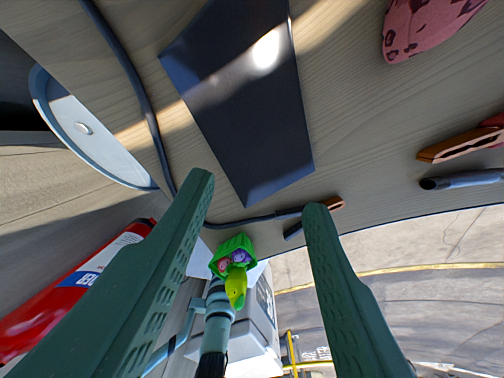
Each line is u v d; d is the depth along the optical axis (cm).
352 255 185.8
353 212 28.8
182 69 15.8
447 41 17.2
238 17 14.1
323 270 5.6
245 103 17.4
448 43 17.3
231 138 19.5
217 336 37.8
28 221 58.3
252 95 17.1
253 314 87.8
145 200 92.6
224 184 24.3
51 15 15.5
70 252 62.7
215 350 36.0
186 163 22.1
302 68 16.8
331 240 5.8
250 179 22.9
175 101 18.0
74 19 15.4
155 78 17.0
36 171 62.5
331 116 19.6
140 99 17.0
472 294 220.9
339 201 25.0
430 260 188.6
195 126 19.5
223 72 15.9
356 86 18.1
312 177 24.3
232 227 28.4
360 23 15.7
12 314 47.5
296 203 27.1
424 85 18.8
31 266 56.7
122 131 19.7
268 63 15.7
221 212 27.5
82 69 16.9
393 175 24.8
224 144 19.9
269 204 27.0
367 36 16.1
